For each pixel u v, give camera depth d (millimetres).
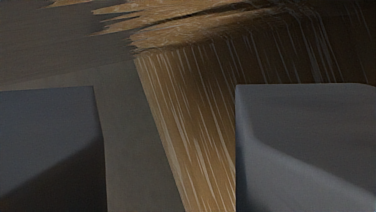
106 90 292
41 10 134
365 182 66
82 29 145
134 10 147
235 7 163
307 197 70
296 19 188
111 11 144
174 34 165
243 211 86
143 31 157
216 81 251
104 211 80
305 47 225
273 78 235
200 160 262
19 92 98
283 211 74
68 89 98
